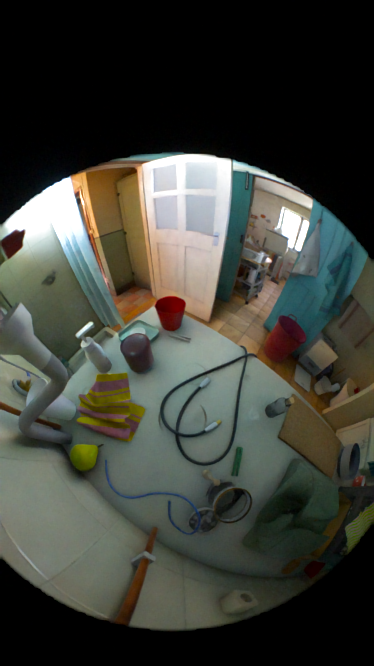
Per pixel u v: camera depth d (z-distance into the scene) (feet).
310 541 0.269
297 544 0.336
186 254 3.324
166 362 1.387
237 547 0.709
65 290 2.708
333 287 1.573
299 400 1.174
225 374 1.327
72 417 1.189
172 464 1.055
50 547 0.196
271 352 4.419
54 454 0.883
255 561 0.580
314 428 1.051
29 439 0.711
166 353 1.426
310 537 0.302
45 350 0.469
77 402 1.258
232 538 0.762
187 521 0.866
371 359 1.629
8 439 0.488
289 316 3.952
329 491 0.451
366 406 1.688
